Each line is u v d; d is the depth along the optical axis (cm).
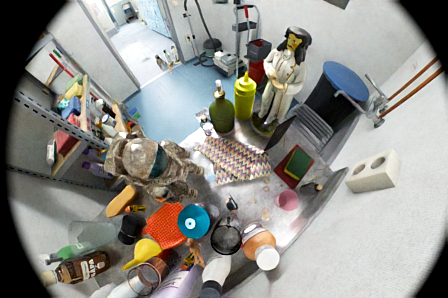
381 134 30.4
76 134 36.7
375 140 32.1
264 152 45.1
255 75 148.8
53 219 27.2
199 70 191.0
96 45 82.6
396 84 38.2
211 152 43.5
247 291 23.1
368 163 22.2
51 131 43.5
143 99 173.0
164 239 35.5
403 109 23.9
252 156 42.8
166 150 22.9
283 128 34.3
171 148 24.4
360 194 22.9
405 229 8.3
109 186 76.9
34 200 21.6
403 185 12.9
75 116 41.6
